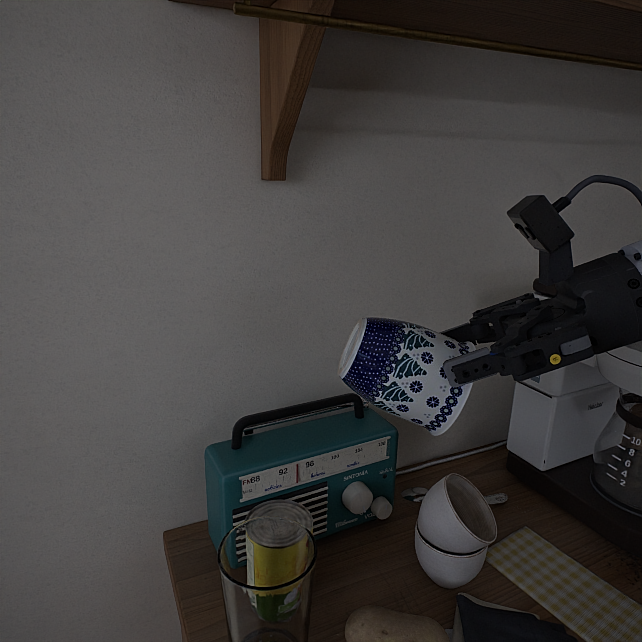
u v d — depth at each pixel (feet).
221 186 1.933
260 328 2.167
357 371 1.366
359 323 1.439
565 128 2.570
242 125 1.903
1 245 1.685
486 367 1.286
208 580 1.970
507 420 3.009
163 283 1.943
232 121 1.884
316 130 2.028
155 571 2.283
